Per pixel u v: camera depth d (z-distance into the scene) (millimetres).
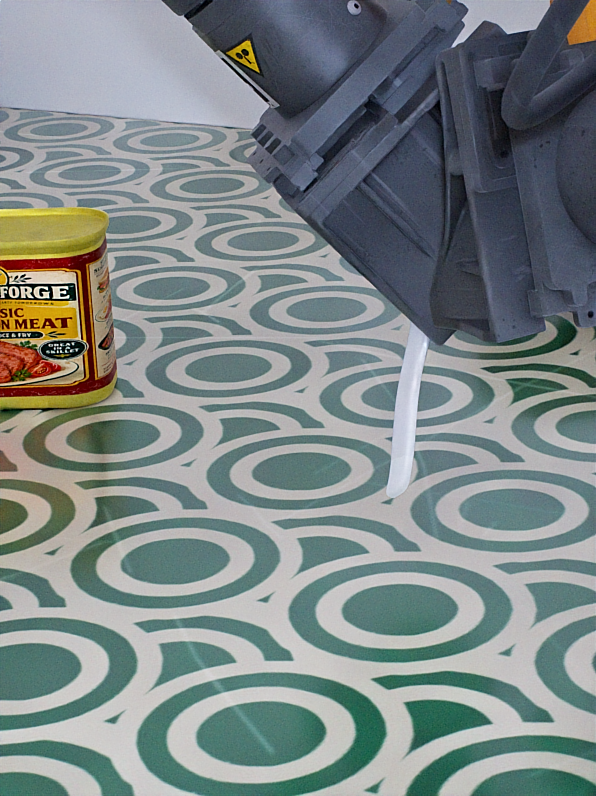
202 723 668
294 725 664
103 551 799
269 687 689
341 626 729
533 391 943
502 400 934
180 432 915
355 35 749
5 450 904
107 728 668
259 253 1174
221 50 758
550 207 664
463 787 624
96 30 1511
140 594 761
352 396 948
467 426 906
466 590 752
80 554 797
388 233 764
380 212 761
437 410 926
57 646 725
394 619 732
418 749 647
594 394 936
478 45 668
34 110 1565
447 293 744
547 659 699
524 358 986
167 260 1170
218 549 795
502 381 957
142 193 1314
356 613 738
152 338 1040
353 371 980
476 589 752
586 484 839
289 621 735
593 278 673
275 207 1267
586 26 660
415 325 778
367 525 810
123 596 760
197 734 662
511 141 667
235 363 998
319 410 933
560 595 744
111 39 1507
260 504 835
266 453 887
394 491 767
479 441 888
